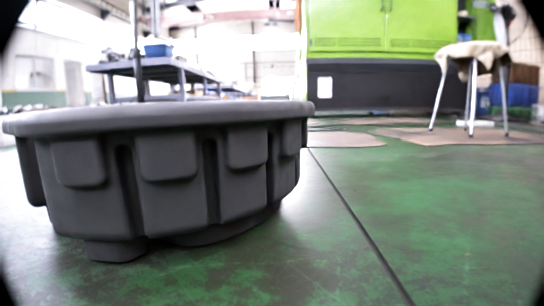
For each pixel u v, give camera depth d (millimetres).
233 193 257
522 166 587
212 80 3447
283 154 293
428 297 196
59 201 216
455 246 267
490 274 214
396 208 377
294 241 295
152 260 261
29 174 296
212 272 242
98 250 246
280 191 311
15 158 920
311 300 203
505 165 603
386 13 2590
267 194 310
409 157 722
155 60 1921
